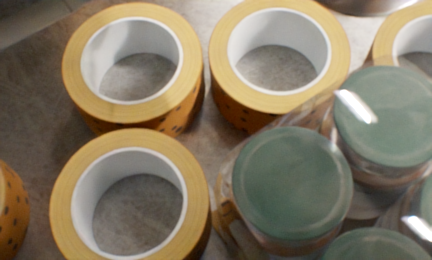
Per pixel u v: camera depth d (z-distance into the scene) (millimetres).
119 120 389
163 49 457
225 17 424
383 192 327
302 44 453
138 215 408
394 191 327
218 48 411
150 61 468
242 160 301
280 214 286
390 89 316
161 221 405
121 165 399
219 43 413
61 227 355
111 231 403
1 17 526
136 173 420
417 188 304
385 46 405
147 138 381
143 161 396
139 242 399
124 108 392
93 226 406
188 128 438
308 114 395
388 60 399
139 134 382
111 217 408
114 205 412
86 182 377
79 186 368
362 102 313
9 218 374
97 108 393
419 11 417
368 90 317
